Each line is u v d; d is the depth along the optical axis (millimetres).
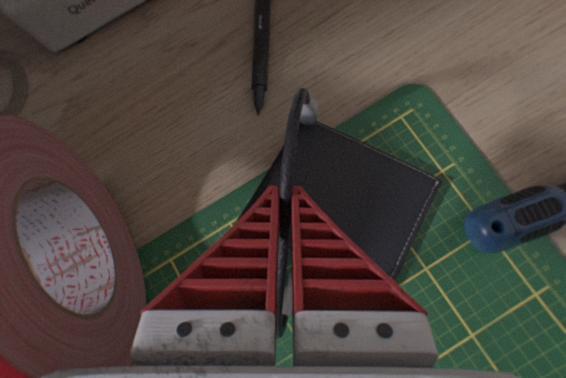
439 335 252
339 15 309
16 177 185
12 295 154
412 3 306
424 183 265
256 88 290
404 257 256
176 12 322
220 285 120
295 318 112
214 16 318
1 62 324
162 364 108
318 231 143
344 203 264
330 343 104
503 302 253
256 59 293
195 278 127
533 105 281
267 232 144
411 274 261
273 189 162
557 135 275
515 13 296
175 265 276
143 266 278
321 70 300
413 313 111
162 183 292
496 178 270
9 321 149
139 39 320
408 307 115
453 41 296
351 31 305
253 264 127
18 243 169
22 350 149
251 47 310
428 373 93
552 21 293
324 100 295
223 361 107
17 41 329
